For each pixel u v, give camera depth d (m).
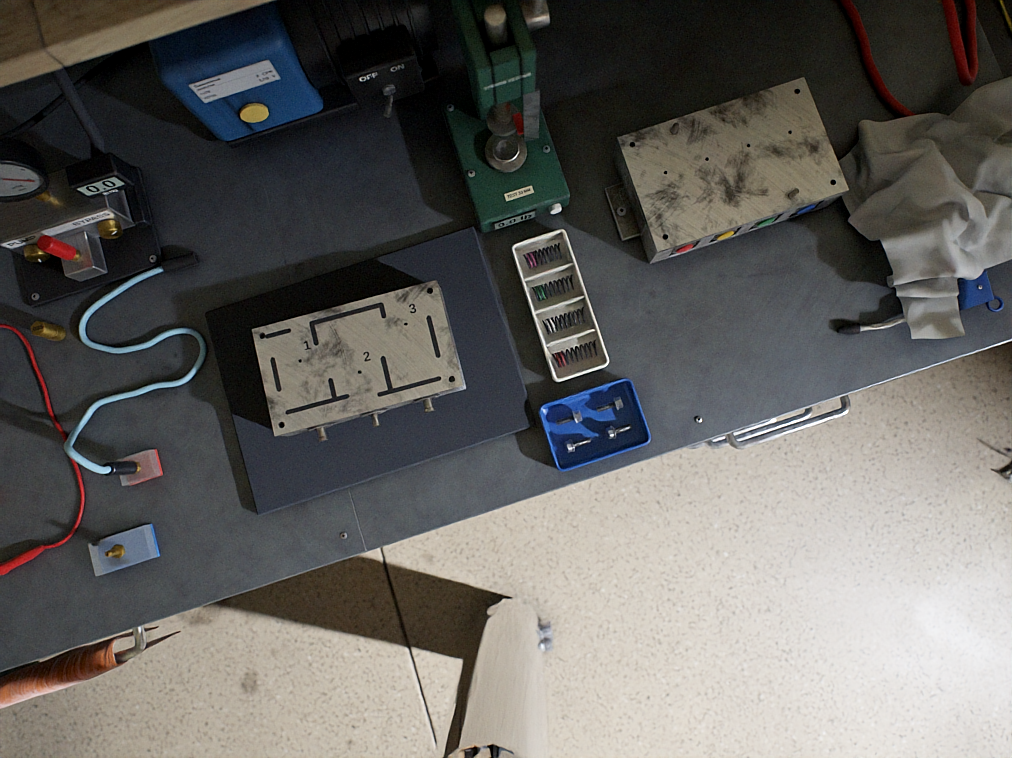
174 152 0.712
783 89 0.653
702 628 1.499
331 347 0.635
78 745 1.508
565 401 0.664
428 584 1.528
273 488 0.657
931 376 1.551
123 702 1.516
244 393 0.669
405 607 1.523
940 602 1.491
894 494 1.521
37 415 0.683
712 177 0.644
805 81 0.653
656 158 0.648
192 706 1.511
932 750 1.455
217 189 0.706
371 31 0.600
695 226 0.639
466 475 0.663
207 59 0.563
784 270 0.678
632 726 1.478
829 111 0.697
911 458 1.530
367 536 0.659
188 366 0.684
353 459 0.658
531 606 1.515
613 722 1.480
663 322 0.675
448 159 0.703
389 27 0.601
